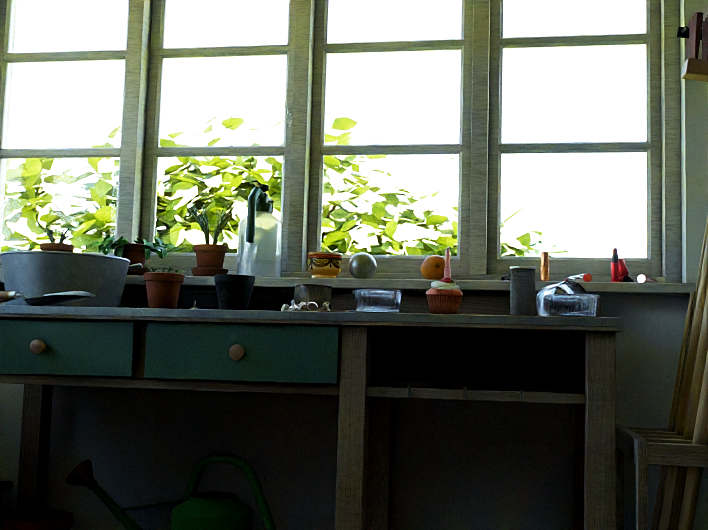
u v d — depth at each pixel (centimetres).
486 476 226.7
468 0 251.7
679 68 234.8
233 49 262.1
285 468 235.5
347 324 186.2
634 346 223.9
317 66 257.1
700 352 182.1
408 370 227.5
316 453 234.5
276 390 190.3
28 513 223.9
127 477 242.4
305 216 249.9
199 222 241.2
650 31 242.3
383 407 224.3
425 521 228.1
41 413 239.6
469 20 251.0
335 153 254.1
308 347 188.2
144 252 245.4
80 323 197.3
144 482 241.5
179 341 193.1
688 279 223.3
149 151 263.1
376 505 222.1
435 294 185.3
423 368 226.9
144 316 193.7
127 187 257.4
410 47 253.3
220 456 209.9
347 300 233.4
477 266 238.4
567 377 220.8
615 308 225.6
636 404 222.4
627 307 225.1
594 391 178.5
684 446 170.6
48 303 198.9
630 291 216.7
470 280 223.5
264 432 237.4
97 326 196.6
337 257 234.9
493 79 248.2
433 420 230.3
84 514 243.4
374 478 222.9
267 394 238.3
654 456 171.3
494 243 243.6
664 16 236.9
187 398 241.9
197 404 241.2
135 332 196.0
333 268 234.0
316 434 235.0
